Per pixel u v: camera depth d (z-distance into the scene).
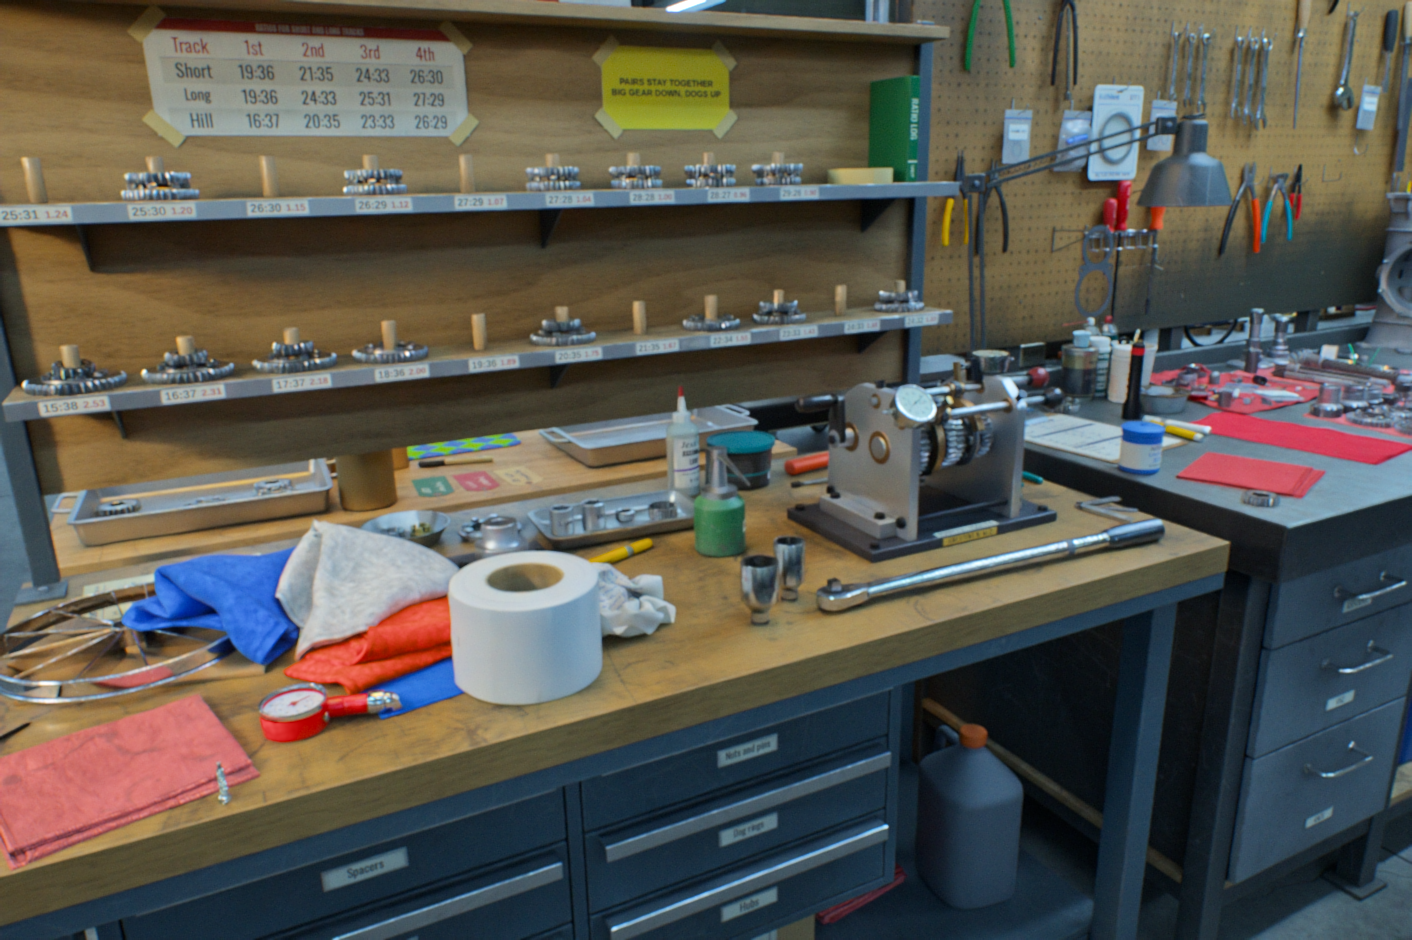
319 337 1.410
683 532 1.470
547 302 1.552
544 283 1.542
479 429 1.551
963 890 1.642
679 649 1.103
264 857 0.853
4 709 1.005
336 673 1.022
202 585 1.085
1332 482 1.640
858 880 1.292
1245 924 1.913
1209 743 1.663
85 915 0.796
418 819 0.912
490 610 0.963
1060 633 1.268
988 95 2.126
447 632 1.080
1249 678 1.612
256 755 0.914
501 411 1.560
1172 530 1.437
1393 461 1.750
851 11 13.597
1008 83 2.143
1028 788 2.085
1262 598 1.573
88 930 1.960
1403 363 2.615
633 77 1.527
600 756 0.988
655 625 1.126
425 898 0.989
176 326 1.324
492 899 1.009
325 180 1.365
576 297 1.572
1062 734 1.992
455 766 0.916
